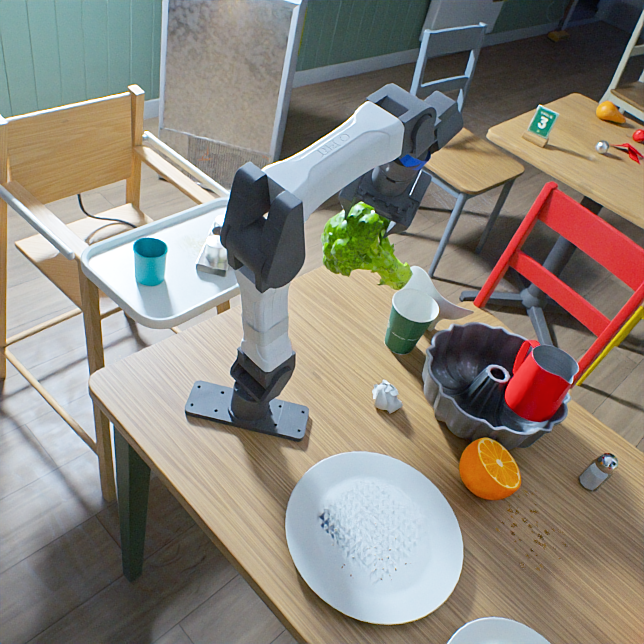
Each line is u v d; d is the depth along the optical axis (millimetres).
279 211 687
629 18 6159
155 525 1656
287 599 846
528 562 965
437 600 872
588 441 1171
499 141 2047
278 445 1015
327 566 883
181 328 2167
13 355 1939
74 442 1776
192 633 1491
